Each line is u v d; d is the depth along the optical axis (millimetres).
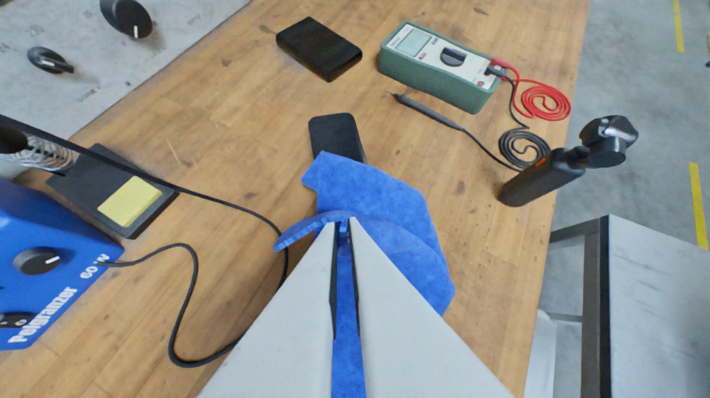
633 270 308
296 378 52
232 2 413
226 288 238
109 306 228
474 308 239
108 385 203
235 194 281
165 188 268
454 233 272
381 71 372
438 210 283
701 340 277
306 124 329
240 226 265
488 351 224
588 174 1391
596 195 1334
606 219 342
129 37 311
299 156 307
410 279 229
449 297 225
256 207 275
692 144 1516
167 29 345
